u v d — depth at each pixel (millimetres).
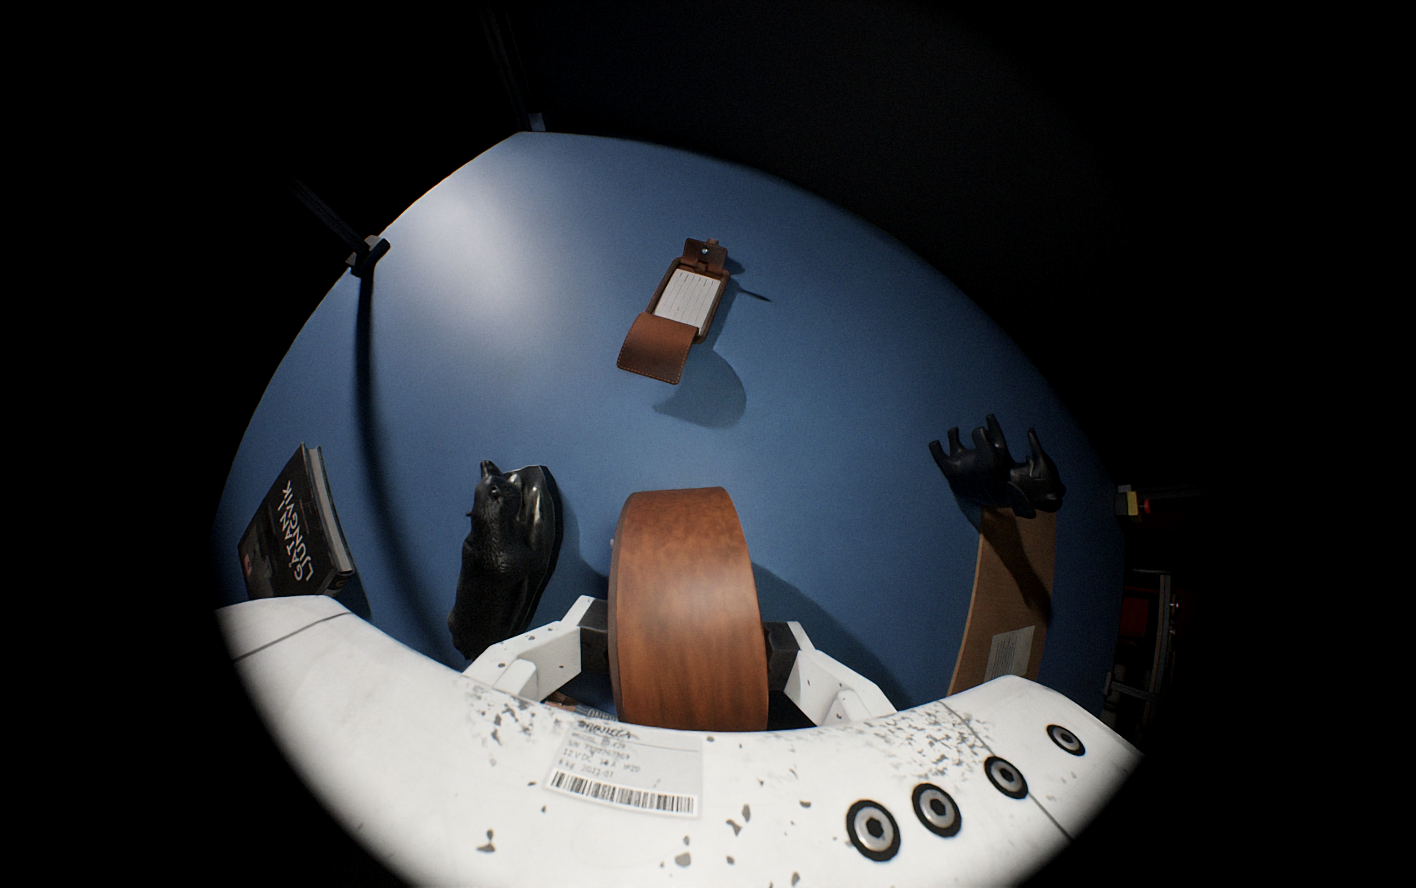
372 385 150
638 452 177
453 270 186
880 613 176
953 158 165
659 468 177
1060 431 287
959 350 260
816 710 54
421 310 173
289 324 716
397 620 119
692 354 199
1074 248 148
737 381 199
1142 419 203
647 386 188
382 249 176
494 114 1247
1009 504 150
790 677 64
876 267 265
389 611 119
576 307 194
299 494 101
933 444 203
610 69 185
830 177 263
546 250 204
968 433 231
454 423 160
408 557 132
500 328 181
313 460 117
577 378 182
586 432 175
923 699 163
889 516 194
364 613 112
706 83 192
